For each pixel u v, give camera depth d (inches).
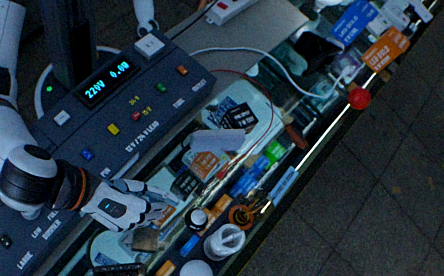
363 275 78.24
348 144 80.90
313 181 76.33
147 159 26.65
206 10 27.91
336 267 76.01
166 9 69.18
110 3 64.99
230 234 25.05
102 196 18.42
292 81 32.51
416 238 85.19
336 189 78.17
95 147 23.28
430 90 95.26
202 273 23.12
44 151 15.19
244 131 27.20
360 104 32.97
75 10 36.54
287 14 32.87
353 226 78.66
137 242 25.40
